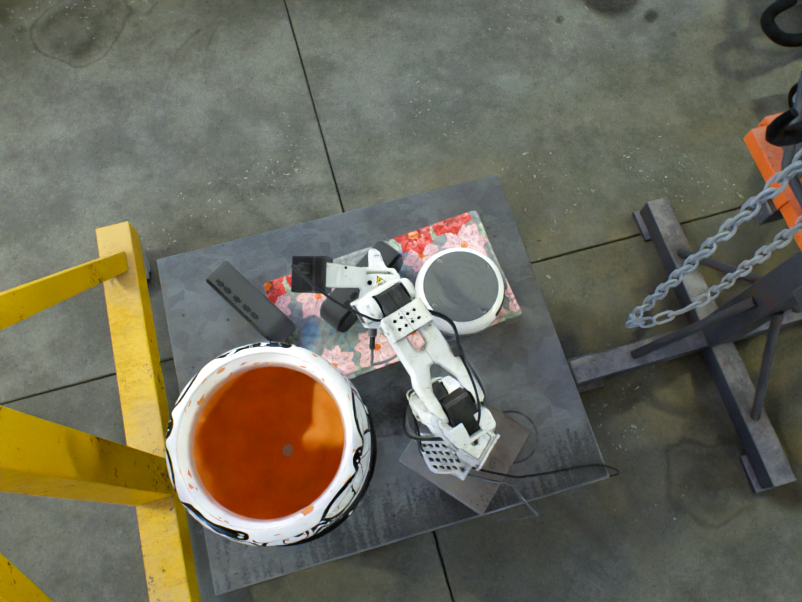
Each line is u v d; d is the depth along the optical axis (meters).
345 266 0.781
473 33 2.057
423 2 2.094
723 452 1.647
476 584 1.546
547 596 1.538
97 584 1.541
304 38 2.047
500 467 0.936
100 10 2.078
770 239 1.835
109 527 1.582
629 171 1.902
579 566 1.560
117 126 1.942
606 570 1.557
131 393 1.485
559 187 1.884
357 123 1.949
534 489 0.941
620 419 1.672
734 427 1.652
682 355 1.684
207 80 1.995
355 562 1.560
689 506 1.605
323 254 1.056
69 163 1.901
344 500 0.790
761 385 1.532
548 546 1.574
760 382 1.530
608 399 1.688
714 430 1.664
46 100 1.969
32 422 0.907
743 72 2.015
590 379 1.633
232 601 1.531
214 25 2.061
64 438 0.988
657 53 2.036
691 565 1.562
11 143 1.921
